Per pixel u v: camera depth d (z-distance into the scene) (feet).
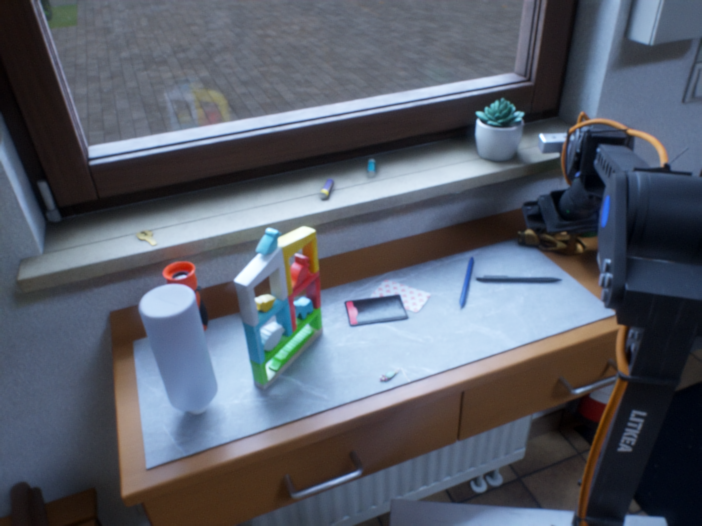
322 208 3.028
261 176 3.351
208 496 2.389
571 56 3.691
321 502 4.073
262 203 3.100
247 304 2.265
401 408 2.492
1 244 2.682
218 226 2.919
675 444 5.355
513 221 3.659
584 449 5.375
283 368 2.630
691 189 1.377
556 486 5.073
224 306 3.067
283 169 3.379
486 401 2.779
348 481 2.709
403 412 2.578
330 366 2.656
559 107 3.898
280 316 2.535
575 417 5.041
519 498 4.992
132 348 2.825
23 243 2.718
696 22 3.229
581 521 1.643
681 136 4.020
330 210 3.026
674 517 4.767
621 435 1.472
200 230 2.894
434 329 2.836
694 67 3.685
